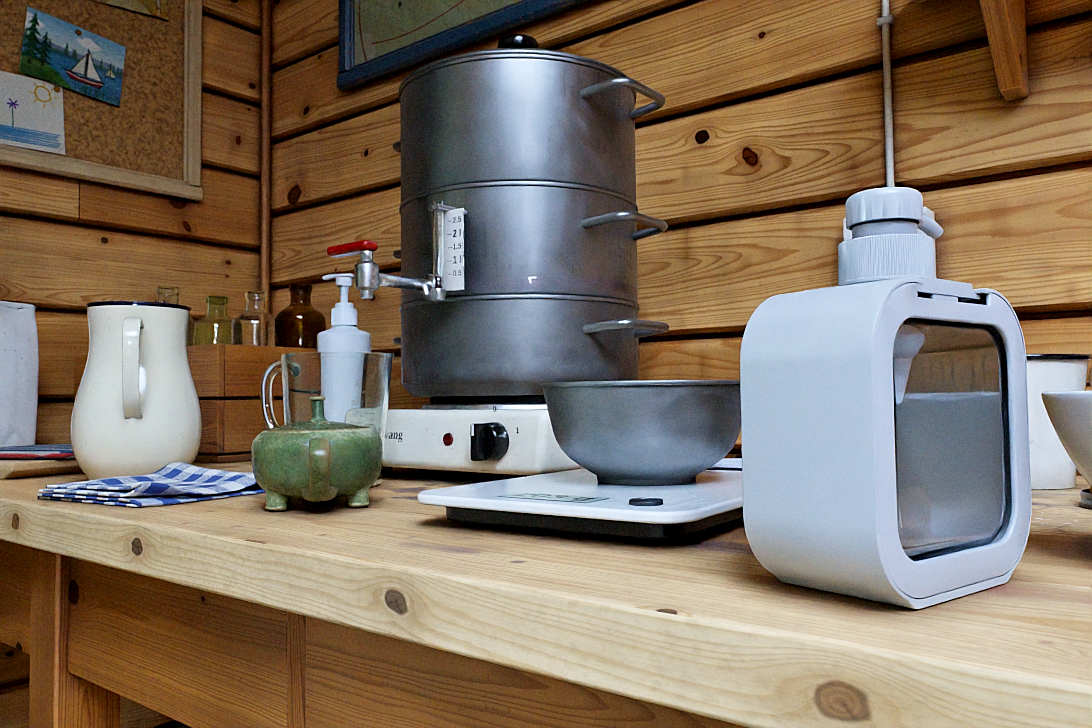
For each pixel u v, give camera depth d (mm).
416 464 761
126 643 643
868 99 909
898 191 327
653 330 796
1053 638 259
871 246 326
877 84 904
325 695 485
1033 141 810
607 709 365
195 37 1487
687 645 290
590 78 768
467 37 1260
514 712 397
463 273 716
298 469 555
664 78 1069
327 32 1507
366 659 464
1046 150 803
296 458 555
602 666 312
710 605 304
